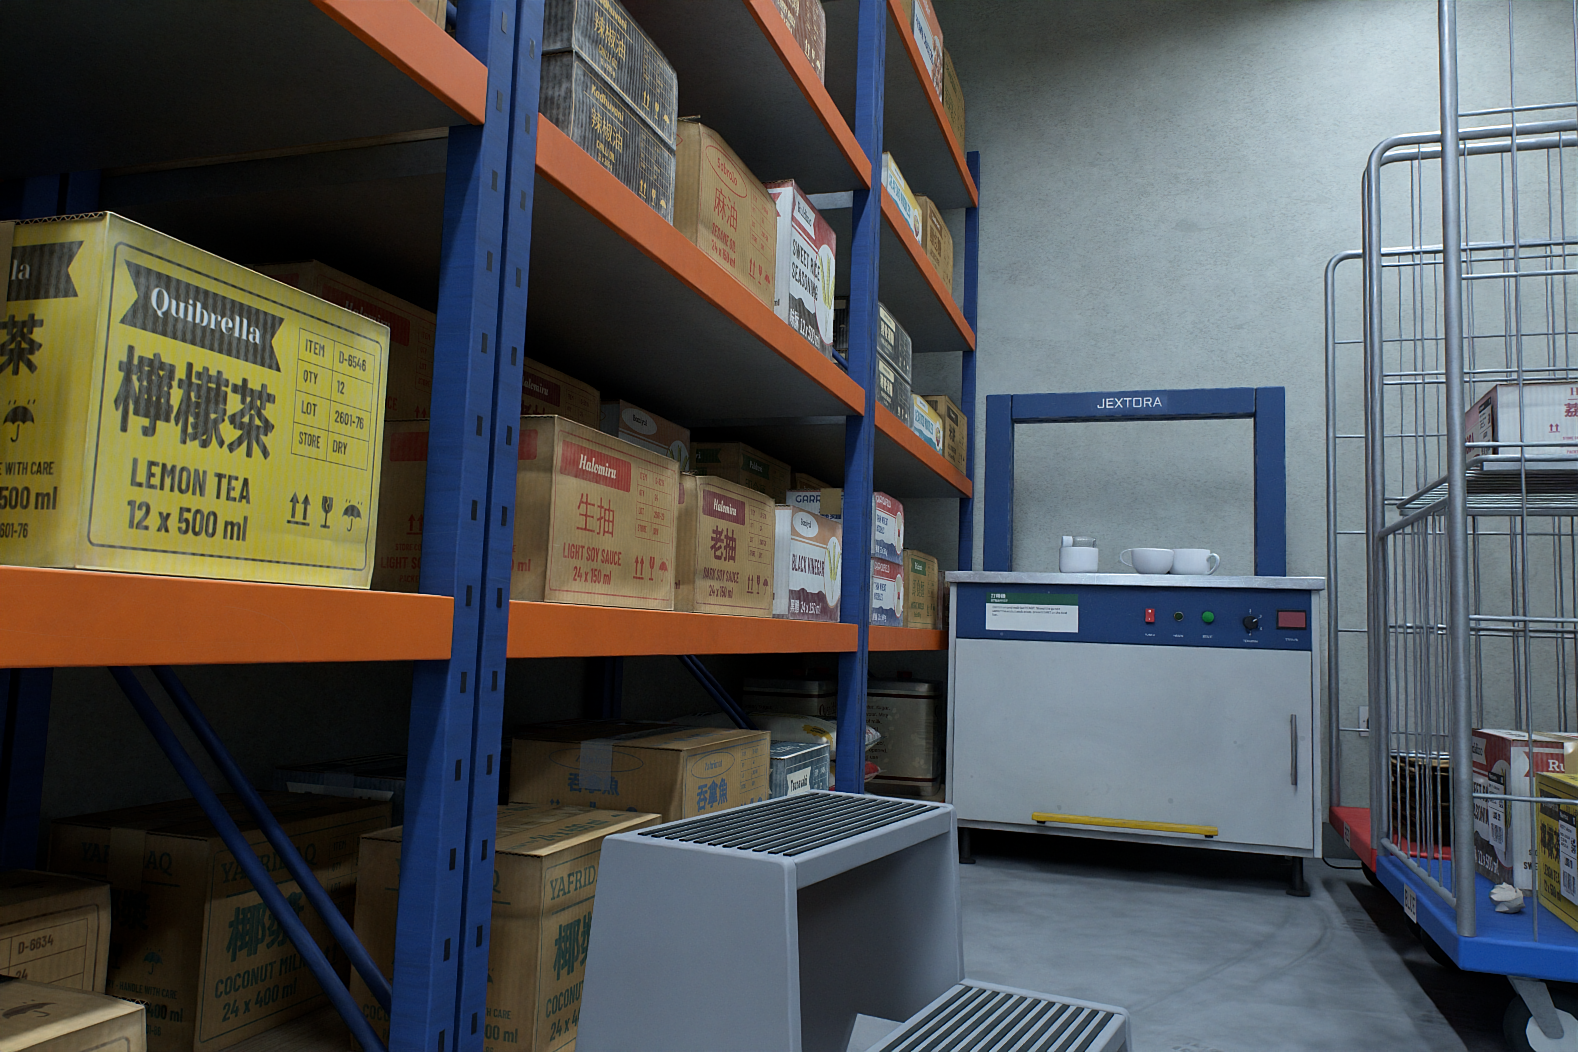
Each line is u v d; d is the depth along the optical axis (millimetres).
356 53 927
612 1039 1078
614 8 1331
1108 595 3026
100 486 688
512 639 1095
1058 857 3235
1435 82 3514
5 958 945
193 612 735
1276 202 3623
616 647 1303
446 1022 996
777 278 1960
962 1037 1165
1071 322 3785
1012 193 3892
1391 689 3382
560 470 1216
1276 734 2851
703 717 2605
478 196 1043
